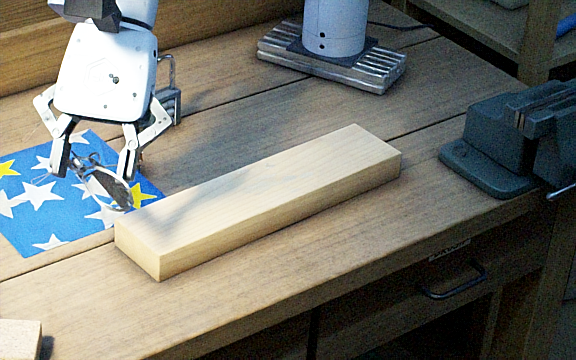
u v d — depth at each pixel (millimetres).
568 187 1554
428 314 1679
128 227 1445
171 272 1431
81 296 1395
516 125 1562
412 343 2543
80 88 1343
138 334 1348
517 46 1984
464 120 1776
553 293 1881
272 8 1988
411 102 1809
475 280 1643
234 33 1954
